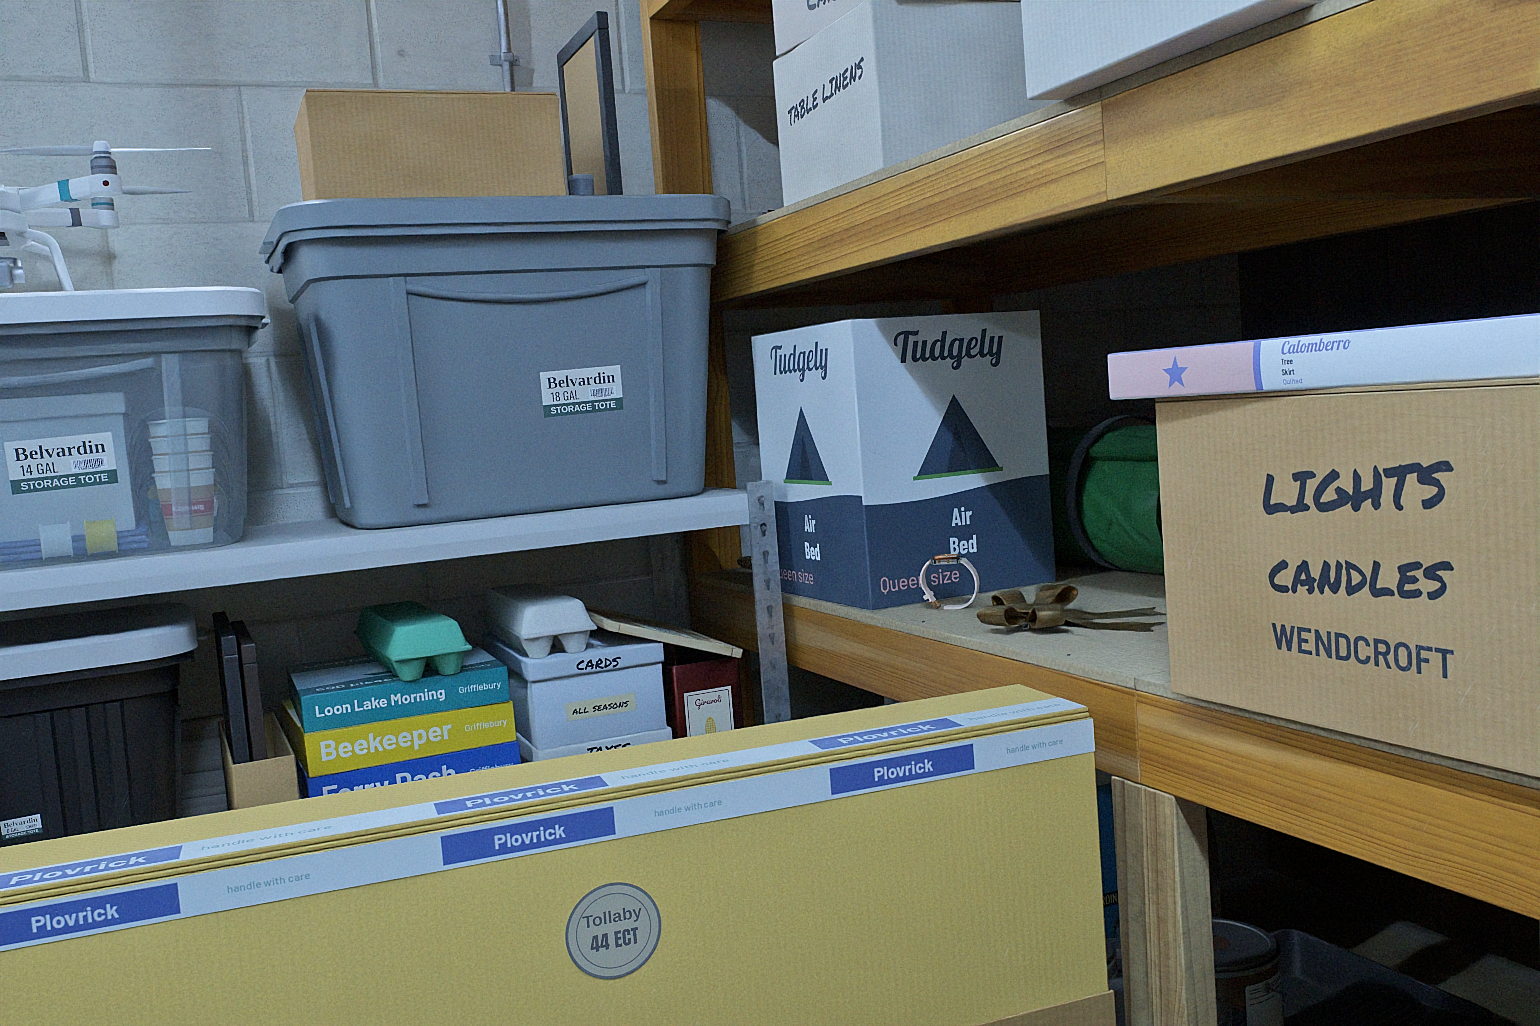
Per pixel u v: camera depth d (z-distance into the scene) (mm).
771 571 1901
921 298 2387
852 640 1767
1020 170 1331
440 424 1760
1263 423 1051
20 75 1912
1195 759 1188
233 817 1095
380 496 1743
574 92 2049
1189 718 1189
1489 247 2295
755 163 2373
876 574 1743
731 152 2354
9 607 1523
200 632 1766
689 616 2357
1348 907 2689
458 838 1052
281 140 2055
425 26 2135
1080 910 1244
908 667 1639
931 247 1501
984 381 1805
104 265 1965
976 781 1201
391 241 1701
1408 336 930
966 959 1207
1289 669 1054
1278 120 1028
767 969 1144
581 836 1084
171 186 1996
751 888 1136
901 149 1581
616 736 1859
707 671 1921
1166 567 1168
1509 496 870
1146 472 1775
